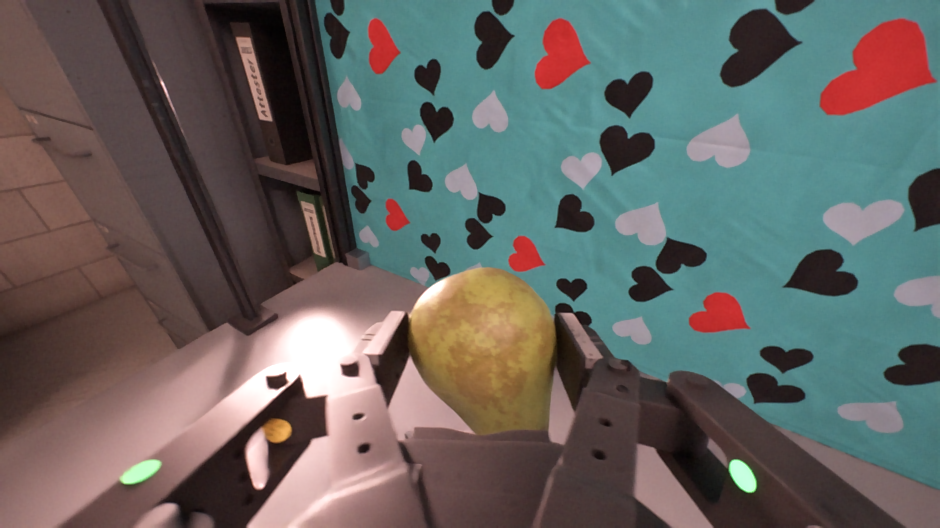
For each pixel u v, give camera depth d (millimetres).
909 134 286
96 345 1412
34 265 1441
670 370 513
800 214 347
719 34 314
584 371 100
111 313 1582
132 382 474
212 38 734
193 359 515
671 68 343
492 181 511
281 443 88
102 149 687
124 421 425
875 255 333
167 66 719
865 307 357
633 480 52
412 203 617
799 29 288
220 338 555
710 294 430
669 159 382
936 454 389
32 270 1440
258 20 848
